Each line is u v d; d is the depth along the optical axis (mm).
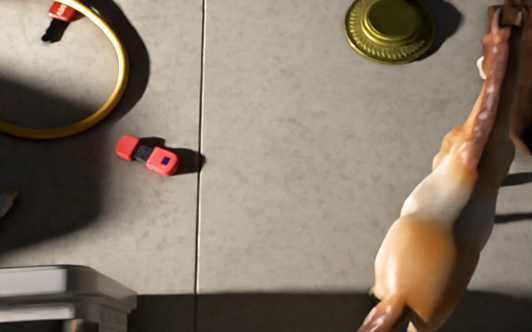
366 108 509
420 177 482
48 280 321
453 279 325
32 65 530
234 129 501
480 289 444
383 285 335
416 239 329
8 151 495
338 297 443
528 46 520
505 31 357
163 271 452
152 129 502
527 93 499
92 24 547
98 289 334
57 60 532
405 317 327
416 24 528
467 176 347
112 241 462
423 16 540
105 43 539
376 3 537
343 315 438
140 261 456
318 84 519
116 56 533
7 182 484
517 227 464
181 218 470
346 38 538
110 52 535
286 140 497
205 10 553
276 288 446
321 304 441
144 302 443
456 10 550
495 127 346
